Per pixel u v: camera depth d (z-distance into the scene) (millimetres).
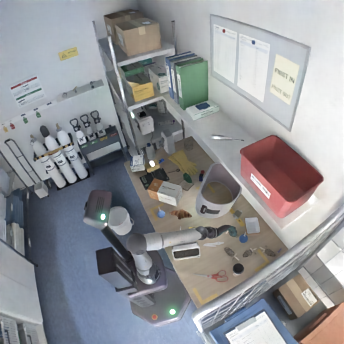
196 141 2098
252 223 1443
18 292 1441
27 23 1681
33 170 2560
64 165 2697
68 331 1576
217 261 1300
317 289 1141
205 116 1439
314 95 782
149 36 1519
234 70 1177
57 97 2274
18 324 1292
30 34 1763
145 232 2378
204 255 1334
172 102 1598
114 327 1647
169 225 1503
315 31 654
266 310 875
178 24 1532
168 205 1620
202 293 1162
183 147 2049
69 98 2227
